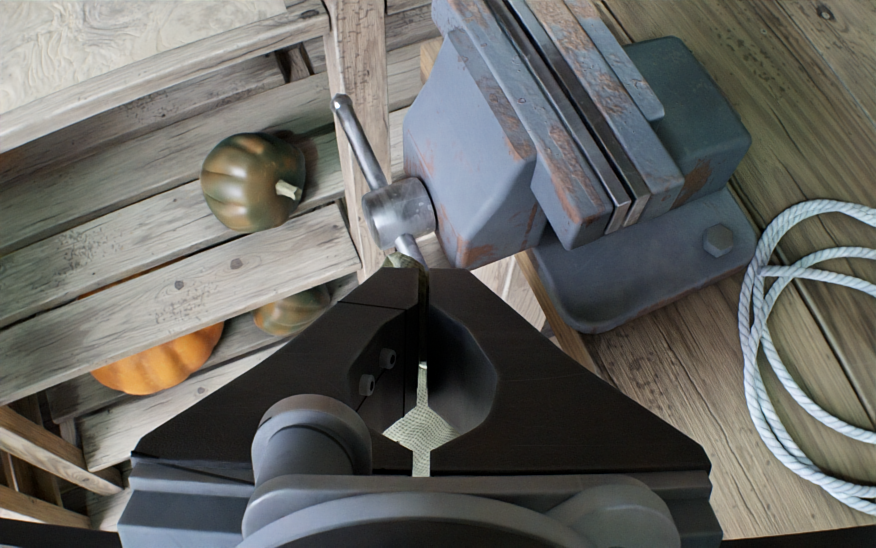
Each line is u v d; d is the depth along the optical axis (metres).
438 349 0.158
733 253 0.406
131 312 0.791
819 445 0.374
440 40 0.483
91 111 0.463
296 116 0.905
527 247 0.376
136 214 0.842
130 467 1.210
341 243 0.833
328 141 0.890
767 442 0.370
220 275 0.813
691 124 0.369
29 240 0.835
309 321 1.115
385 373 0.153
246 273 0.815
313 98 0.918
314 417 0.096
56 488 1.088
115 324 0.784
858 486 0.353
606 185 0.291
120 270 0.812
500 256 0.372
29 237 0.831
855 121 0.470
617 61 0.319
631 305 0.390
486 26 0.324
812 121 0.467
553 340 1.091
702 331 0.401
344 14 0.487
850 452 0.372
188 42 0.472
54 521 1.012
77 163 0.871
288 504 0.082
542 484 0.083
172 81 0.474
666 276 0.398
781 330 0.402
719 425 0.378
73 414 1.081
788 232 0.429
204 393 1.102
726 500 0.361
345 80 0.548
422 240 0.840
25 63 0.465
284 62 0.965
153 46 0.470
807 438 0.376
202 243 0.835
